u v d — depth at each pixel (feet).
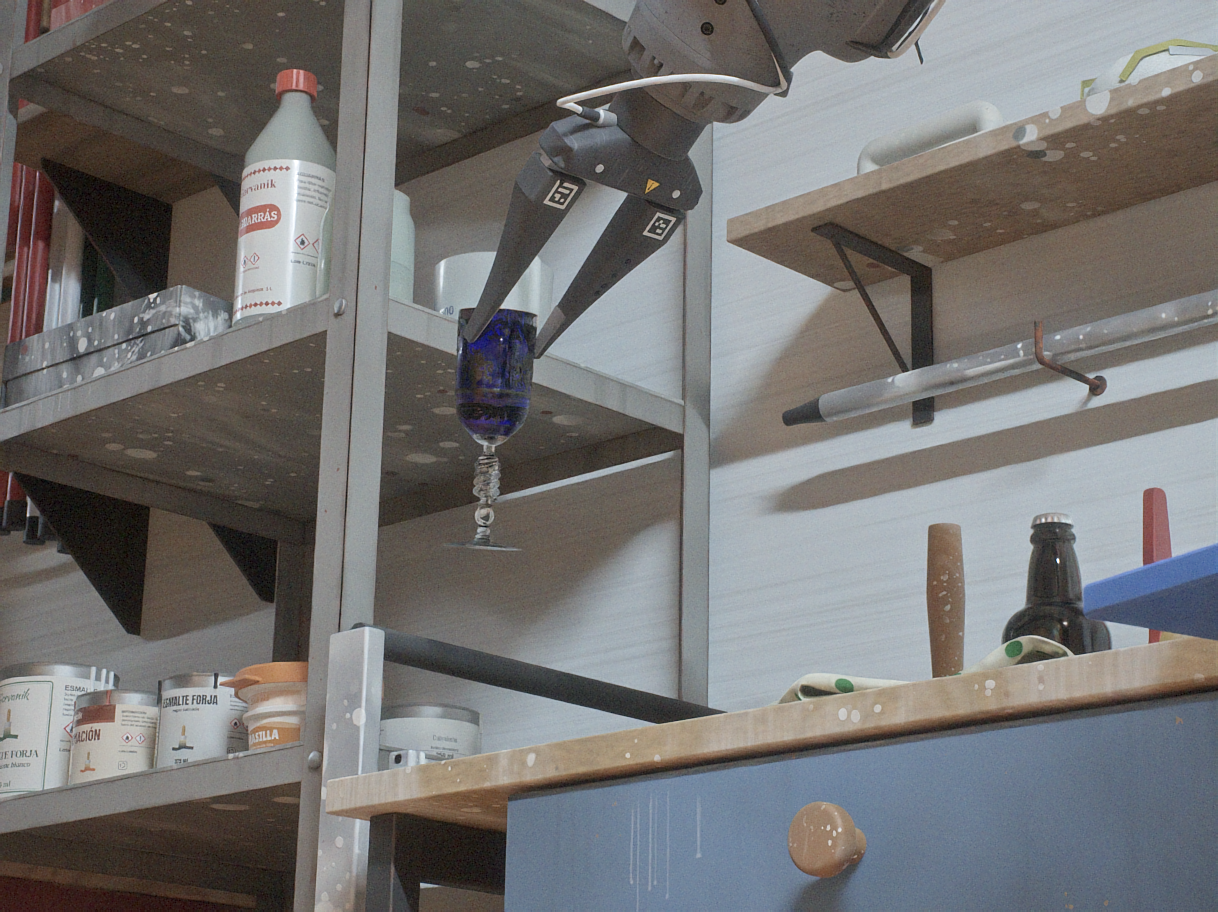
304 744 6.021
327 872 5.680
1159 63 5.981
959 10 7.000
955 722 4.371
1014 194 6.380
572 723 7.389
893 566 6.704
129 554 8.999
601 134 5.335
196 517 7.994
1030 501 6.449
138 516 9.059
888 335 6.686
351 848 5.643
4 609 9.599
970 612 6.498
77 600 9.282
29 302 9.167
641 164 5.411
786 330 7.166
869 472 6.835
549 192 5.363
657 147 5.360
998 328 6.648
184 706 6.568
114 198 9.262
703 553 7.038
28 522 9.104
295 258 6.809
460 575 7.876
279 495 8.038
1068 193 6.369
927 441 6.723
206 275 9.197
